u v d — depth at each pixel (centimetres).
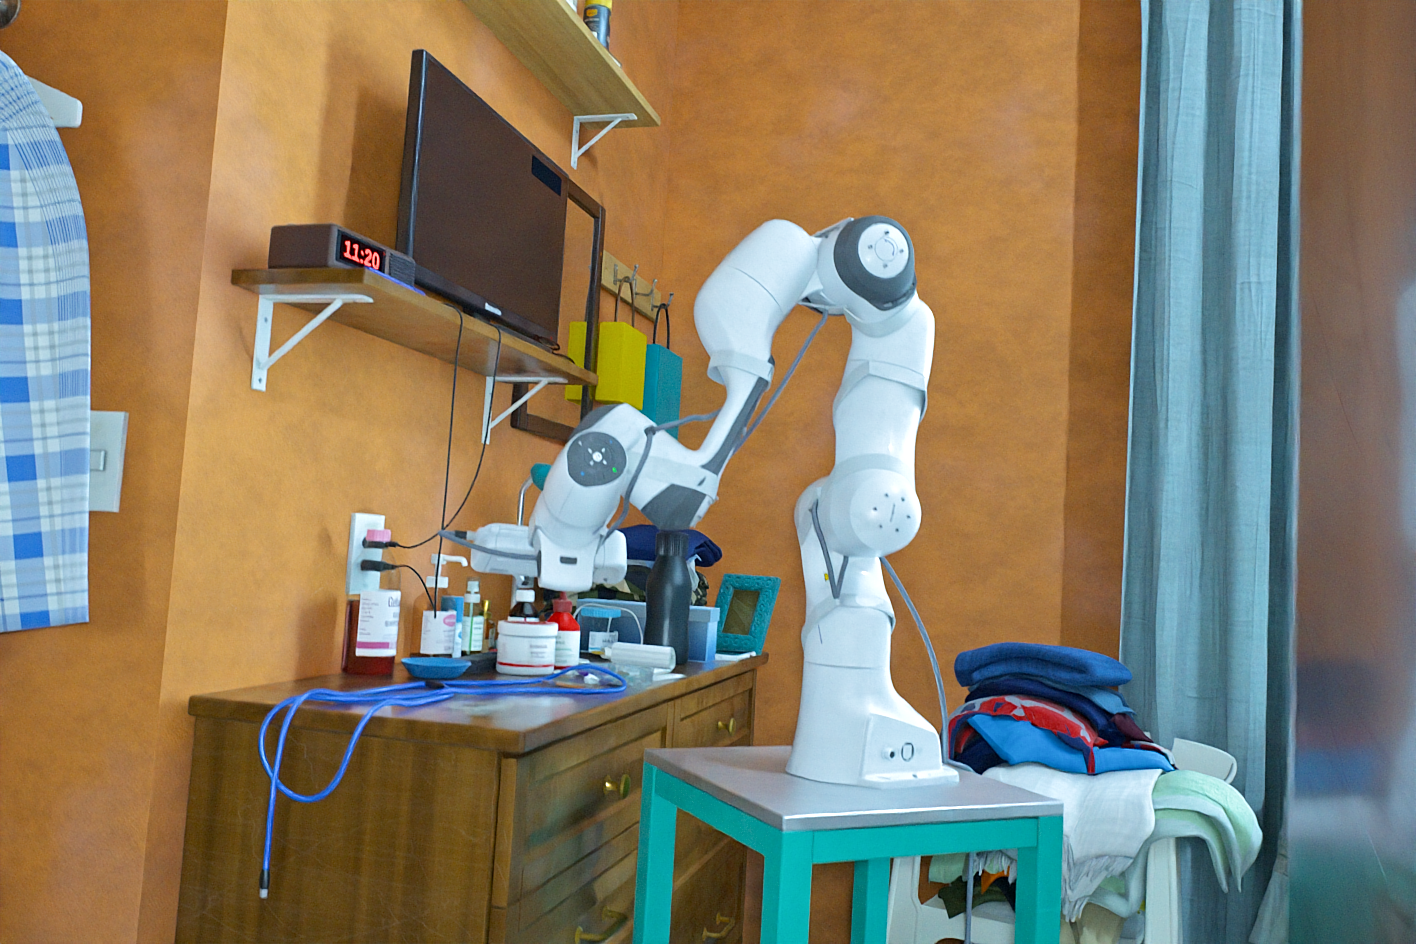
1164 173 260.0
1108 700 230.7
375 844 127.4
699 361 300.9
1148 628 259.0
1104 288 275.3
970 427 280.6
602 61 216.1
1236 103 257.6
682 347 302.6
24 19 147.8
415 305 148.0
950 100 289.8
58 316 124.5
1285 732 248.9
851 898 277.3
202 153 138.2
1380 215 23.3
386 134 174.3
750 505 293.5
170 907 135.2
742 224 301.4
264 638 150.3
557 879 137.2
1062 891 201.3
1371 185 24.0
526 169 197.8
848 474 140.9
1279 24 257.5
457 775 125.6
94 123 143.1
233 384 142.7
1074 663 229.3
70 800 134.3
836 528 140.4
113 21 143.8
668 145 308.1
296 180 153.5
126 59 142.7
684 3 312.1
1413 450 20.8
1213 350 261.2
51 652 137.0
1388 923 21.3
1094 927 202.6
